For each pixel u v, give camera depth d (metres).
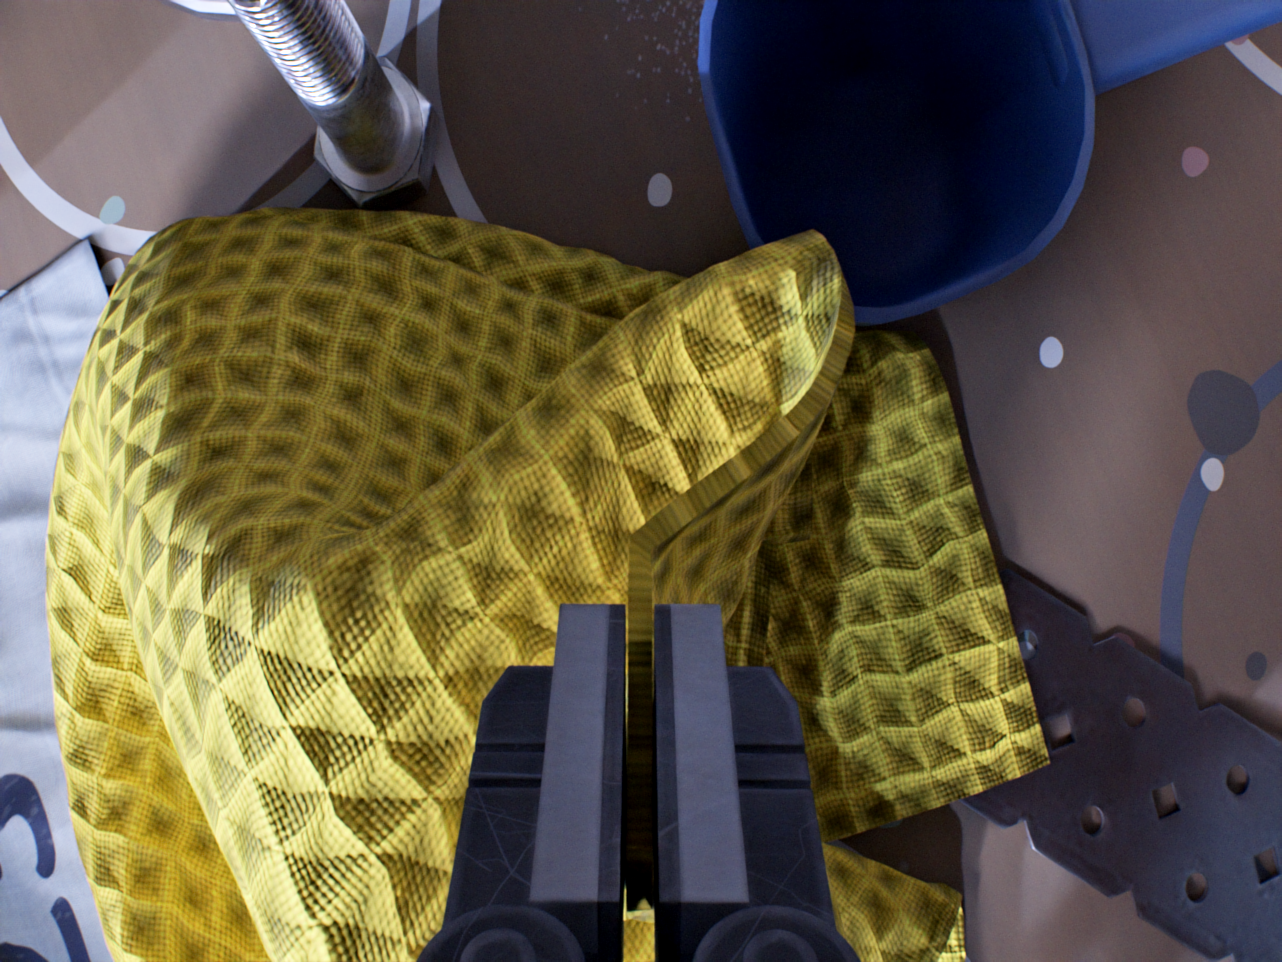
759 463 0.137
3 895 0.242
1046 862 0.241
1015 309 0.250
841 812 0.238
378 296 0.215
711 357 0.164
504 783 0.101
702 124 0.256
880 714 0.239
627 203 0.255
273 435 0.183
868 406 0.239
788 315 0.161
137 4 0.264
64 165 0.262
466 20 0.260
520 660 0.151
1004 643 0.240
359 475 0.185
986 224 0.232
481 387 0.215
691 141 0.256
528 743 0.104
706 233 0.254
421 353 0.212
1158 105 0.252
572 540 0.156
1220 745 0.240
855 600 0.241
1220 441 0.246
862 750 0.239
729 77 0.222
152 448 0.185
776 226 0.250
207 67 0.262
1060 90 0.207
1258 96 0.251
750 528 0.154
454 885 0.091
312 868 0.142
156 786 0.234
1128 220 0.250
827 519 0.242
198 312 0.204
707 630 0.111
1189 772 0.240
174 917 0.227
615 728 0.099
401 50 0.260
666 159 0.256
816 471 0.242
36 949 0.241
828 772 0.239
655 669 0.108
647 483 0.163
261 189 0.259
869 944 0.220
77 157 0.262
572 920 0.085
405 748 0.144
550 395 0.162
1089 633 0.243
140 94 0.262
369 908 0.142
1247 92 0.251
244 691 0.148
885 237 0.249
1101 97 0.252
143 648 0.176
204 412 0.186
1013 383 0.249
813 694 0.240
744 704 0.109
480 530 0.152
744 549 0.157
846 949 0.079
